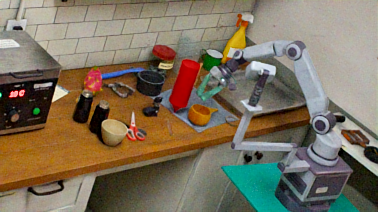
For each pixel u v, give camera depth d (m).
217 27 4.054
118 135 3.097
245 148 3.011
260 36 4.150
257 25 4.156
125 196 3.880
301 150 3.293
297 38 3.989
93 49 3.567
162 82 3.562
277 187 3.355
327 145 3.218
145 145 3.230
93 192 4.051
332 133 3.247
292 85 4.042
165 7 3.720
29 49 2.997
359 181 3.831
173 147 3.284
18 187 2.808
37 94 2.955
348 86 3.814
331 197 3.331
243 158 3.736
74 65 3.546
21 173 2.826
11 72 2.813
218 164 3.639
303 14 3.947
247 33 4.209
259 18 4.141
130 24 3.632
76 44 3.483
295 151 3.122
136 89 3.589
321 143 3.229
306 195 3.238
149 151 3.202
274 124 3.725
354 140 3.619
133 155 3.142
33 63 2.920
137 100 3.510
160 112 3.486
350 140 3.622
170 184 3.649
